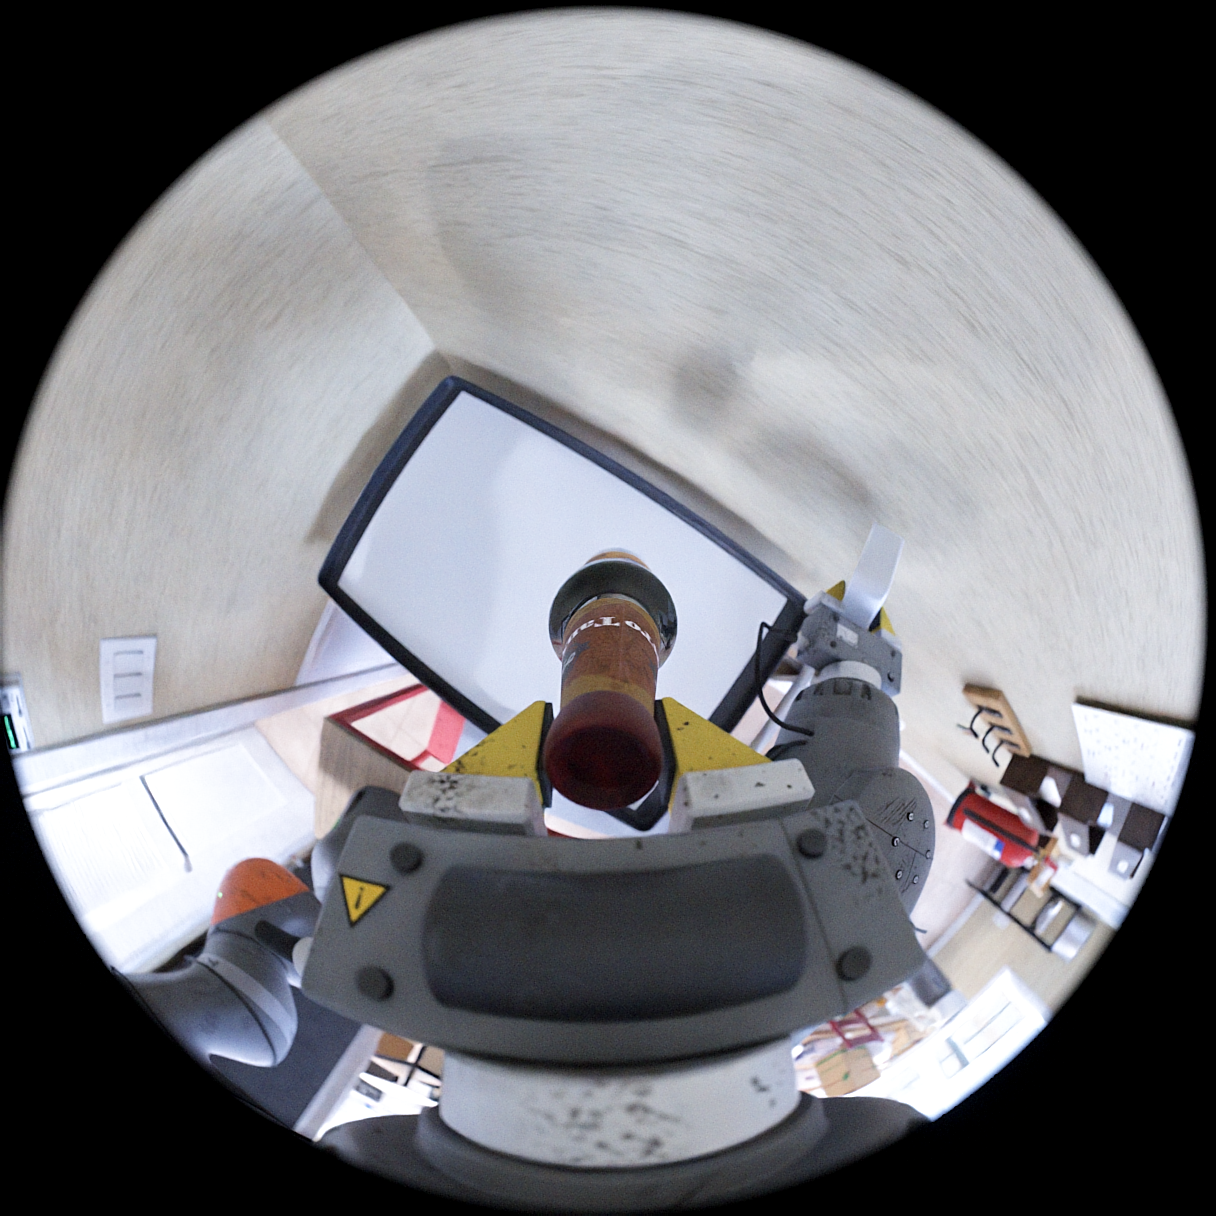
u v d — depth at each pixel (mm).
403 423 640
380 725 1467
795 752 222
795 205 88
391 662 1248
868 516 310
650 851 56
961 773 785
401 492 576
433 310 415
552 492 563
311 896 326
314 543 606
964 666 365
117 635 202
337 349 380
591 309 282
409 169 123
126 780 478
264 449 375
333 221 191
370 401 522
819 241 103
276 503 460
